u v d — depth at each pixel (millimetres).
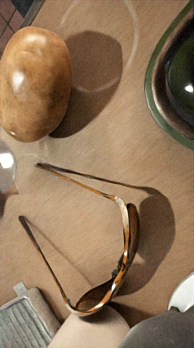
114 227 236
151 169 206
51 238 280
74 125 234
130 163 214
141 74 195
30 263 306
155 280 226
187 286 208
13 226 307
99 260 253
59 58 172
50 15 223
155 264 223
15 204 297
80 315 225
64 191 257
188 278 207
